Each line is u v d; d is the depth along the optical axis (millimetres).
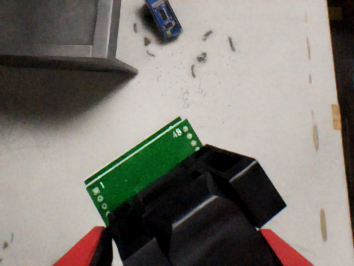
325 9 247
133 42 300
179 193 74
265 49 254
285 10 257
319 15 247
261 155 232
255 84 249
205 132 252
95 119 290
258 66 252
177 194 74
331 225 206
